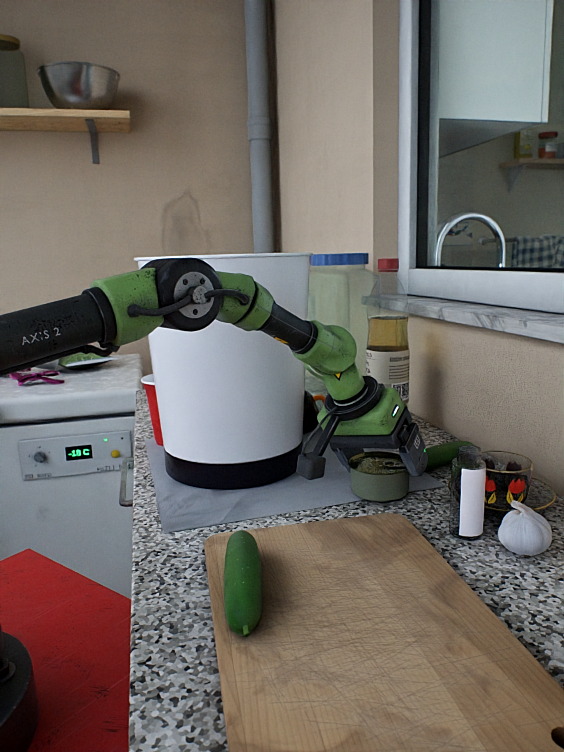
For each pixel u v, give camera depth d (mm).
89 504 1432
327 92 1438
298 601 473
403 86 1160
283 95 1843
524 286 843
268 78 1887
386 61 1167
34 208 1862
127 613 596
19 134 1810
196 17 1873
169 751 349
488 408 861
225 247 2040
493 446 855
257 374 712
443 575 505
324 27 1421
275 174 2027
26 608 609
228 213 2020
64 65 1600
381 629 435
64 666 519
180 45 1878
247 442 730
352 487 714
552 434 726
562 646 432
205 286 501
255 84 1872
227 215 2021
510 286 875
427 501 695
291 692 374
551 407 724
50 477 1390
